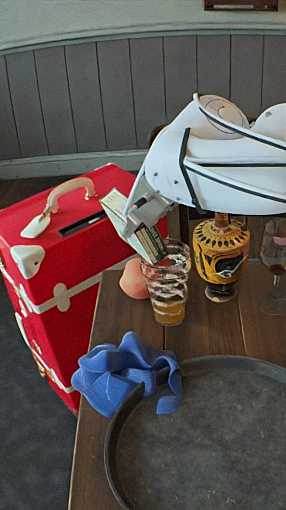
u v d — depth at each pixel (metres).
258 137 0.396
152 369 0.766
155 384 0.754
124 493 0.607
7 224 1.157
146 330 0.870
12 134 2.745
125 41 2.458
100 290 0.956
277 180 0.397
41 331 1.219
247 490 0.615
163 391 0.754
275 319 0.892
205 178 0.425
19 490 1.296
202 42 2.499
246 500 0.602
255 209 0.429
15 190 2.806
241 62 2.590
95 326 0.876
